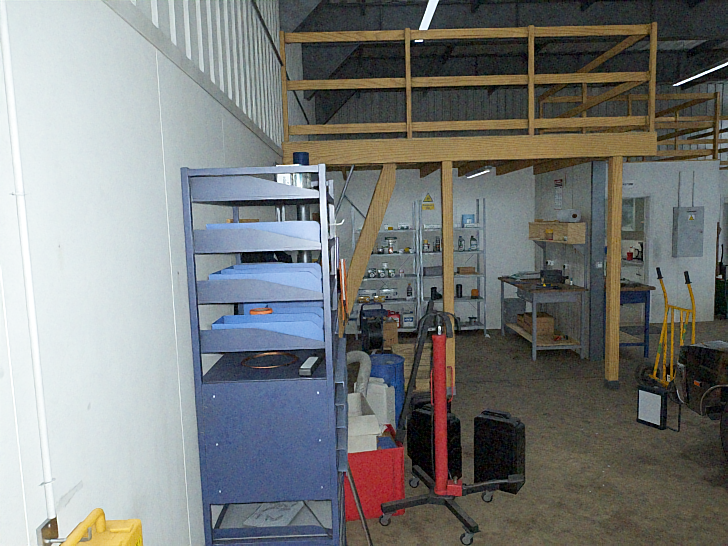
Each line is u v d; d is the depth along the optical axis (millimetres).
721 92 13859
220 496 2080
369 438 3294
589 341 6761
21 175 1077
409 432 4141
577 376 6131
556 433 4565
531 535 3129
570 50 10619
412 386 3393
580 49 10573
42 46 1196
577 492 3593
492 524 3252
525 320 7636
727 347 3669
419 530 3214
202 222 2428
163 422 1861
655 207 8686
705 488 3593
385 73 10778
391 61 10756
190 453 2147
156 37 1882
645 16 8168
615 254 5511
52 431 1186
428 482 3494
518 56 10805
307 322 2051
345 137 13751
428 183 8558
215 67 2834
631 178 8628
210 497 2079
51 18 1236
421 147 5350
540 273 7536
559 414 4993
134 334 1642
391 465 3342
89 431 1348
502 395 5566
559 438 4462
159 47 1909
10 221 1064
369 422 3201
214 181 1978
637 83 5566
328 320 2017
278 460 2070
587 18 8151
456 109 13744
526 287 7003
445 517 3344
